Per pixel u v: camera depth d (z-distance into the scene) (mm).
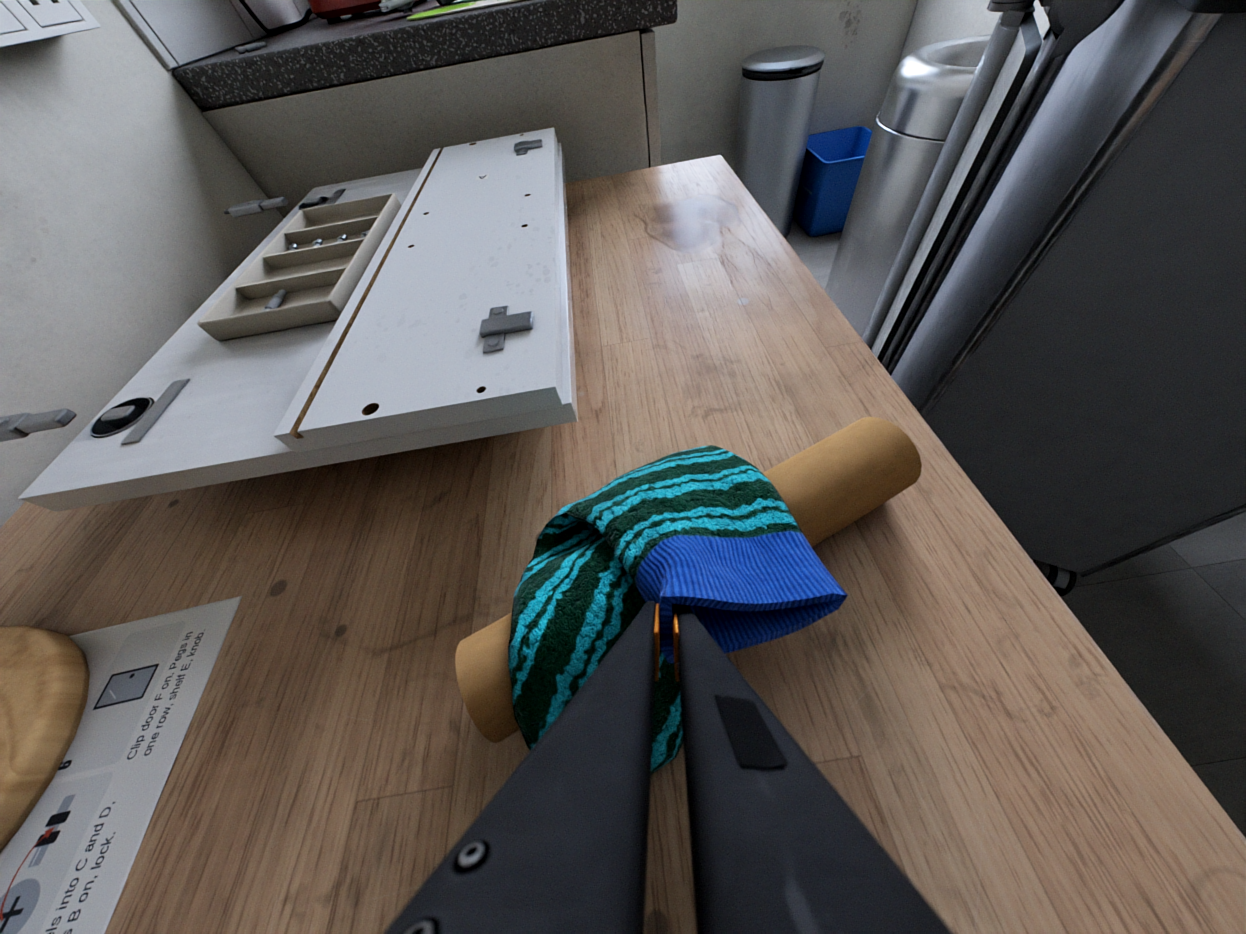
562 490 243
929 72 813
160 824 166
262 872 154
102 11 409
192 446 226
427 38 470
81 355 348
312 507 258
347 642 203
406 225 344
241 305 314
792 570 143
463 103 520
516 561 219
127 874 158
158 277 418
